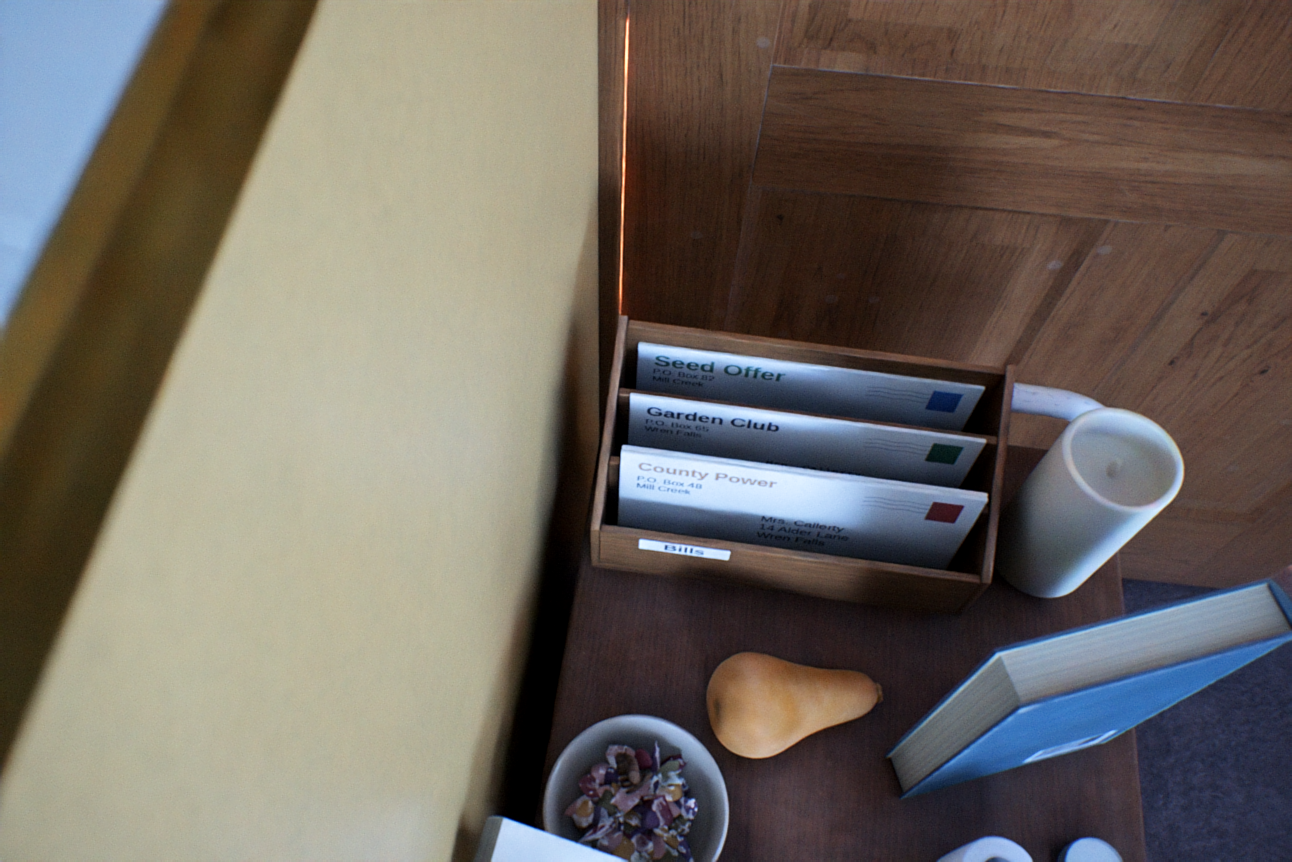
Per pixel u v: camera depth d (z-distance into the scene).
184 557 0.206
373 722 0.369
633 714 0.735
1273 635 0.531
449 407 0.424
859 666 0.755
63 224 0.136
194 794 0.226
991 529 0.717
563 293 0.736
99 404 0.143
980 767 0.671
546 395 0.717
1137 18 0.776
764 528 0.761
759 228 1.028
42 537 0.134
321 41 0.241
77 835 0.180
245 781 0.255
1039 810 0.711
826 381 0.753
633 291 1.124
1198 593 1.644
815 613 0.773
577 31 0.639
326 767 0.320
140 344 0.150
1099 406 0.799
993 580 0.789
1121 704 0.585
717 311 1.140
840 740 0.730
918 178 0.938
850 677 0.719
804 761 0.723
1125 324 1.089
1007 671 0.519
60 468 0.137
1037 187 0.933
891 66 0.840
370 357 0.310
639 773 0.672
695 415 0.736
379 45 0.281
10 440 0.126
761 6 0.798
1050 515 0.702
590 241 0.867
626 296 1.132
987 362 1.182
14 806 0.160
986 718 0.555
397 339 0.336
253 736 0.256
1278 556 1.517
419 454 0.384
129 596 0.187
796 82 0.858
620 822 0.674
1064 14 0.779
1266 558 1.526
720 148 0.930
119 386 0.146
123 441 0.147
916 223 0.995
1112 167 0.904
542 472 0.751
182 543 0.205
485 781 0.668
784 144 0.919
